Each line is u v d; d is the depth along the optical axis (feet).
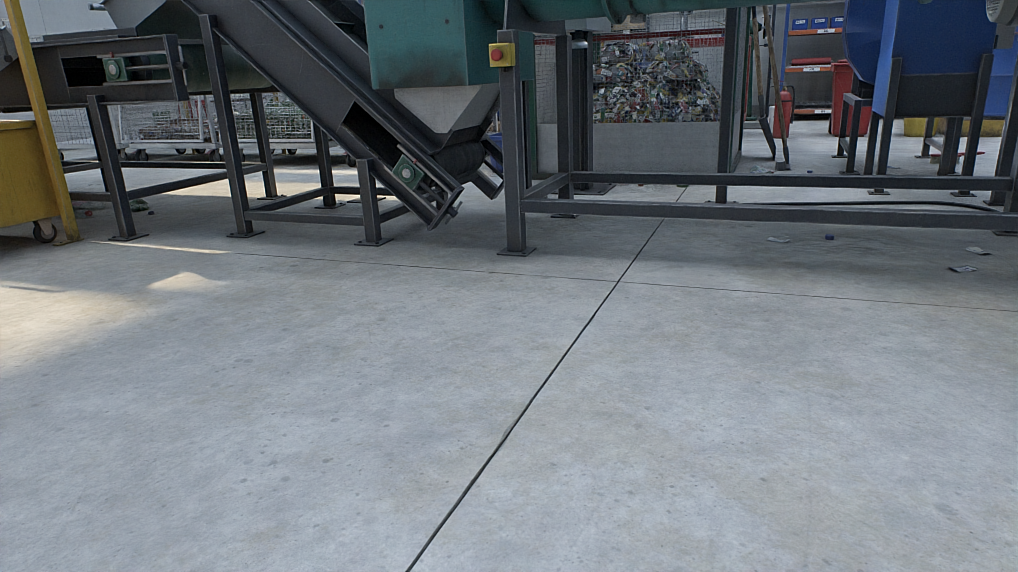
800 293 6.392
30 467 4.046
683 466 3.753
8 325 6.527
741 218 7.099
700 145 12.249
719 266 7.340
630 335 5.592
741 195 11.077
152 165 13.716
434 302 6.616
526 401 4.567
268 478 3.822
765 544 3.123
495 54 7.203
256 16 8.758
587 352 5.300
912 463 3.683
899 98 10.275
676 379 4.782
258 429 4.364
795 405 4.351
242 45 8.982
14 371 5.447
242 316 6.474
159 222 11.089
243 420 4.489
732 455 3.835
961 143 15.906
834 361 4.947
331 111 8.789
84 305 7.023
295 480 3.791
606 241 8.594
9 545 3.359
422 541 3.250
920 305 5.952
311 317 6.360
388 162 8.999
